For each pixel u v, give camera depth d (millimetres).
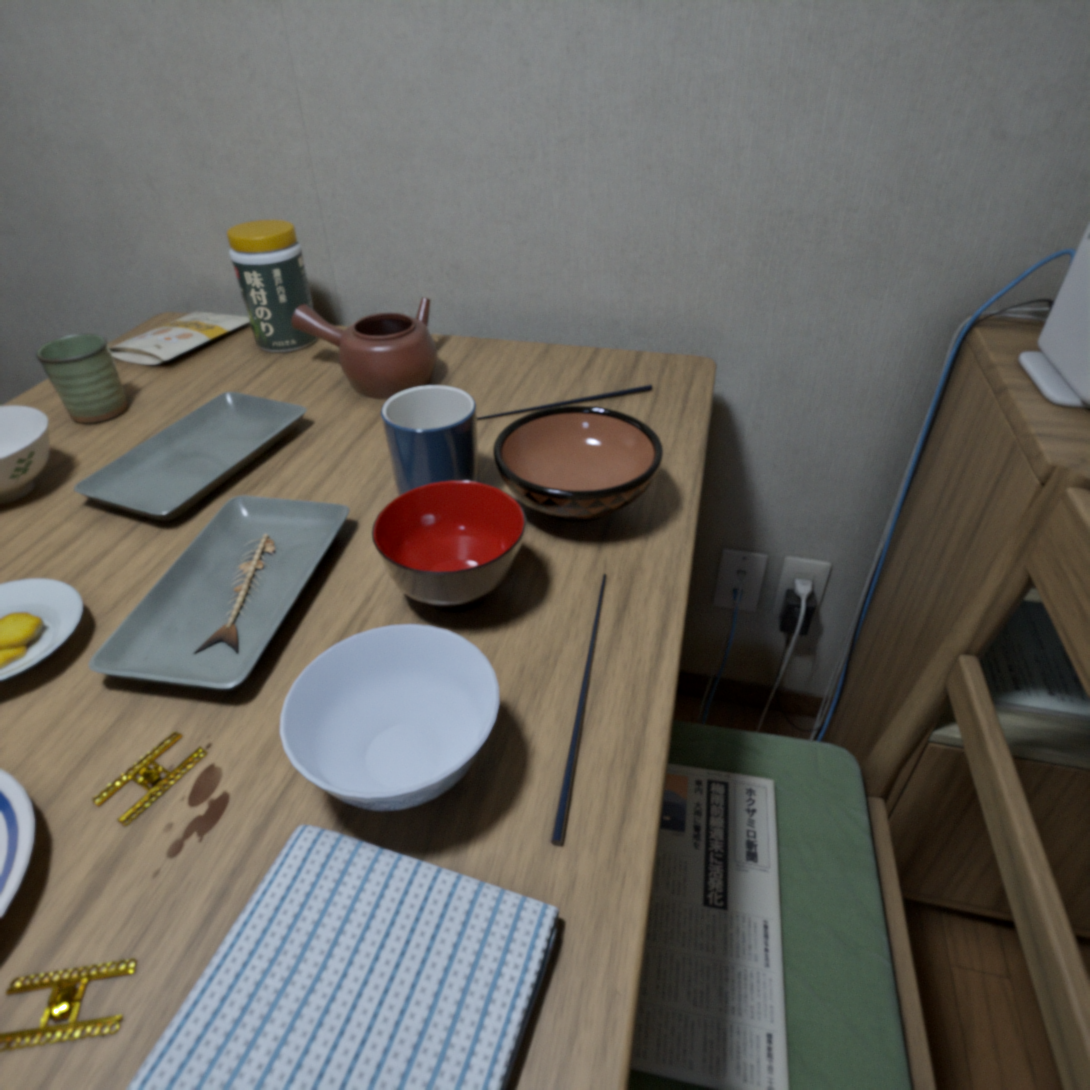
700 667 1331
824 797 726
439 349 941
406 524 577
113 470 697
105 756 464
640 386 837
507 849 411
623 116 819
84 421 797
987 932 1038
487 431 775
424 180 914
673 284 920
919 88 742
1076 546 491
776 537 1118
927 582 858
